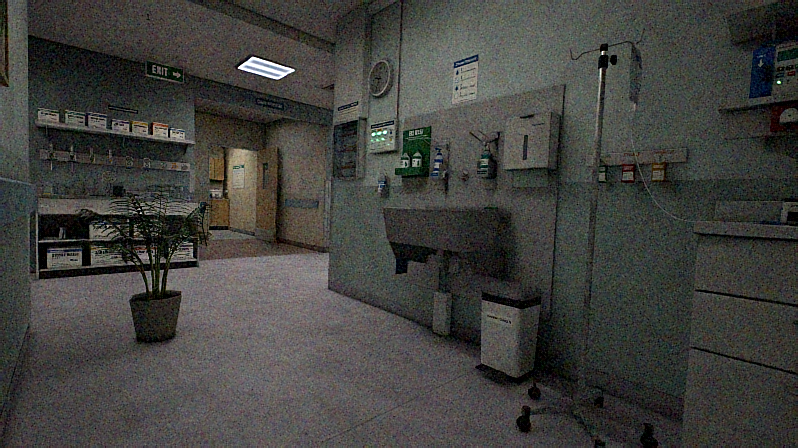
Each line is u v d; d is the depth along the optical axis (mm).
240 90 5331
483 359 2006
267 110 5623
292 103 5896
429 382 1855
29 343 2129
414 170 2679
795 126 1157
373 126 3135
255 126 8222
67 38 3872
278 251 6407
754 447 1060
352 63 3313
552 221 2010
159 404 1561
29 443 1288
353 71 3302
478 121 2372
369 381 1840
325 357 2104
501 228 2248
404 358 2135
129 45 3987
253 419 1482
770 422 1035
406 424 1491
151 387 1697
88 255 4265
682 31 1592
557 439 1433
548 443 1406
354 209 3426
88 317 2614
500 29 2262
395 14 2988
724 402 1108
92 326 2441
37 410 1483
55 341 2173
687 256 1581
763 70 1249
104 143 4313
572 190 1942
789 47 1205
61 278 3756
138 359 1980
